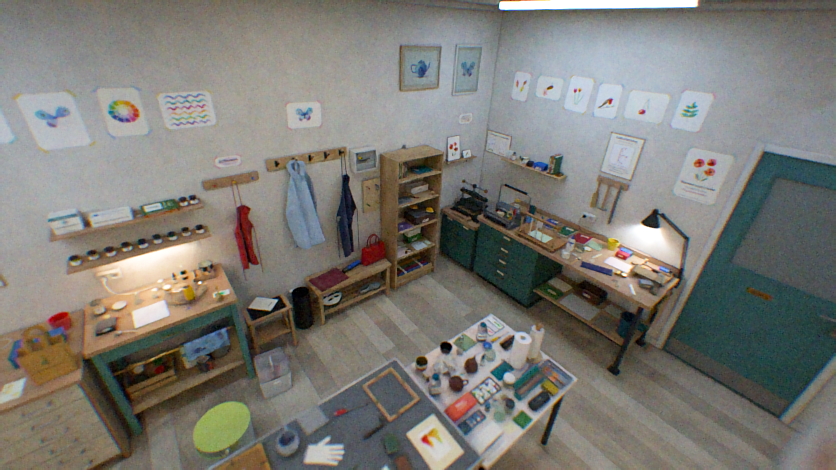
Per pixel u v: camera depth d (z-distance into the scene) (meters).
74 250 2.401
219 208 2.880
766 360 2.897
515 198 4.437
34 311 2.397
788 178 2.519
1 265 2.204
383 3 3.051
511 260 3.889
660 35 2.873
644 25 2.939
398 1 3.108
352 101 3.233
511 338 2.595
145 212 2.438
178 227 2.746
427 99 3.758
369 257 3.828
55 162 2.171
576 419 2.864
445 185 4.477
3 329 2.333
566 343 3.567
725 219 2.847
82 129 2.186
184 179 2.642
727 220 2.849
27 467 2.095
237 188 2.841
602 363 3.365
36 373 1.995
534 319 3.849
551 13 3.513
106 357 2.281
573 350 3.491
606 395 3.066
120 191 2.430
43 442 2.067
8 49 1.886
